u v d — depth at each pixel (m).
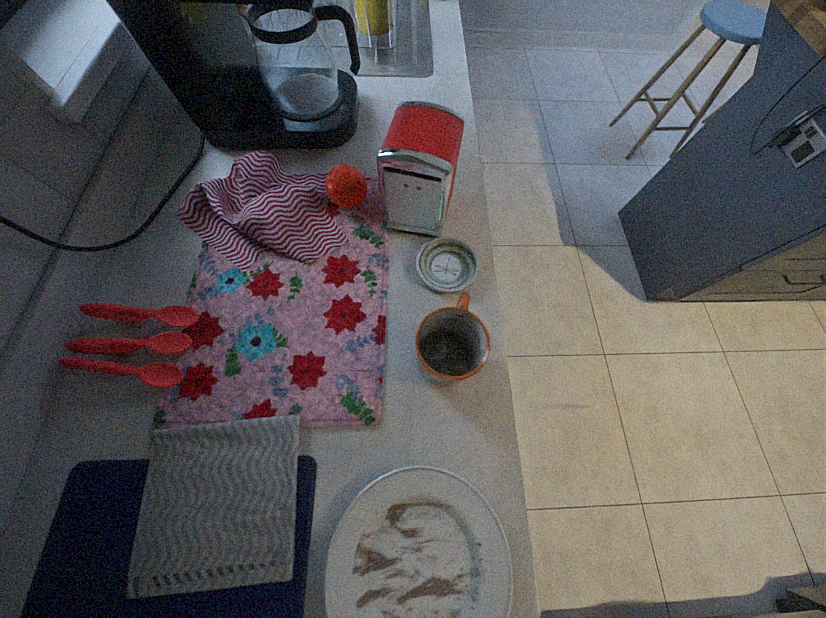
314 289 0.437
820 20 0.812
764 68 0.962
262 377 0.387
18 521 0.322
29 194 0.356
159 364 0.372
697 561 1.077
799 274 1.084
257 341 0.405
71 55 0.412
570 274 1.514
